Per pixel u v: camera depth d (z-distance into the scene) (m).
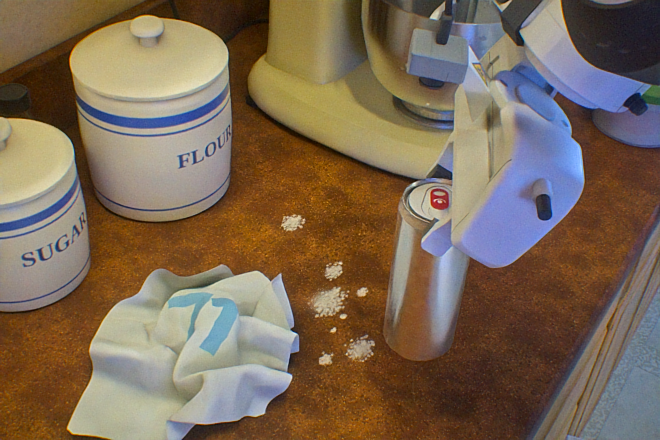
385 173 0.950
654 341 2.007
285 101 0.993
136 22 0.798
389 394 0.715
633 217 0.911
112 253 0.831
